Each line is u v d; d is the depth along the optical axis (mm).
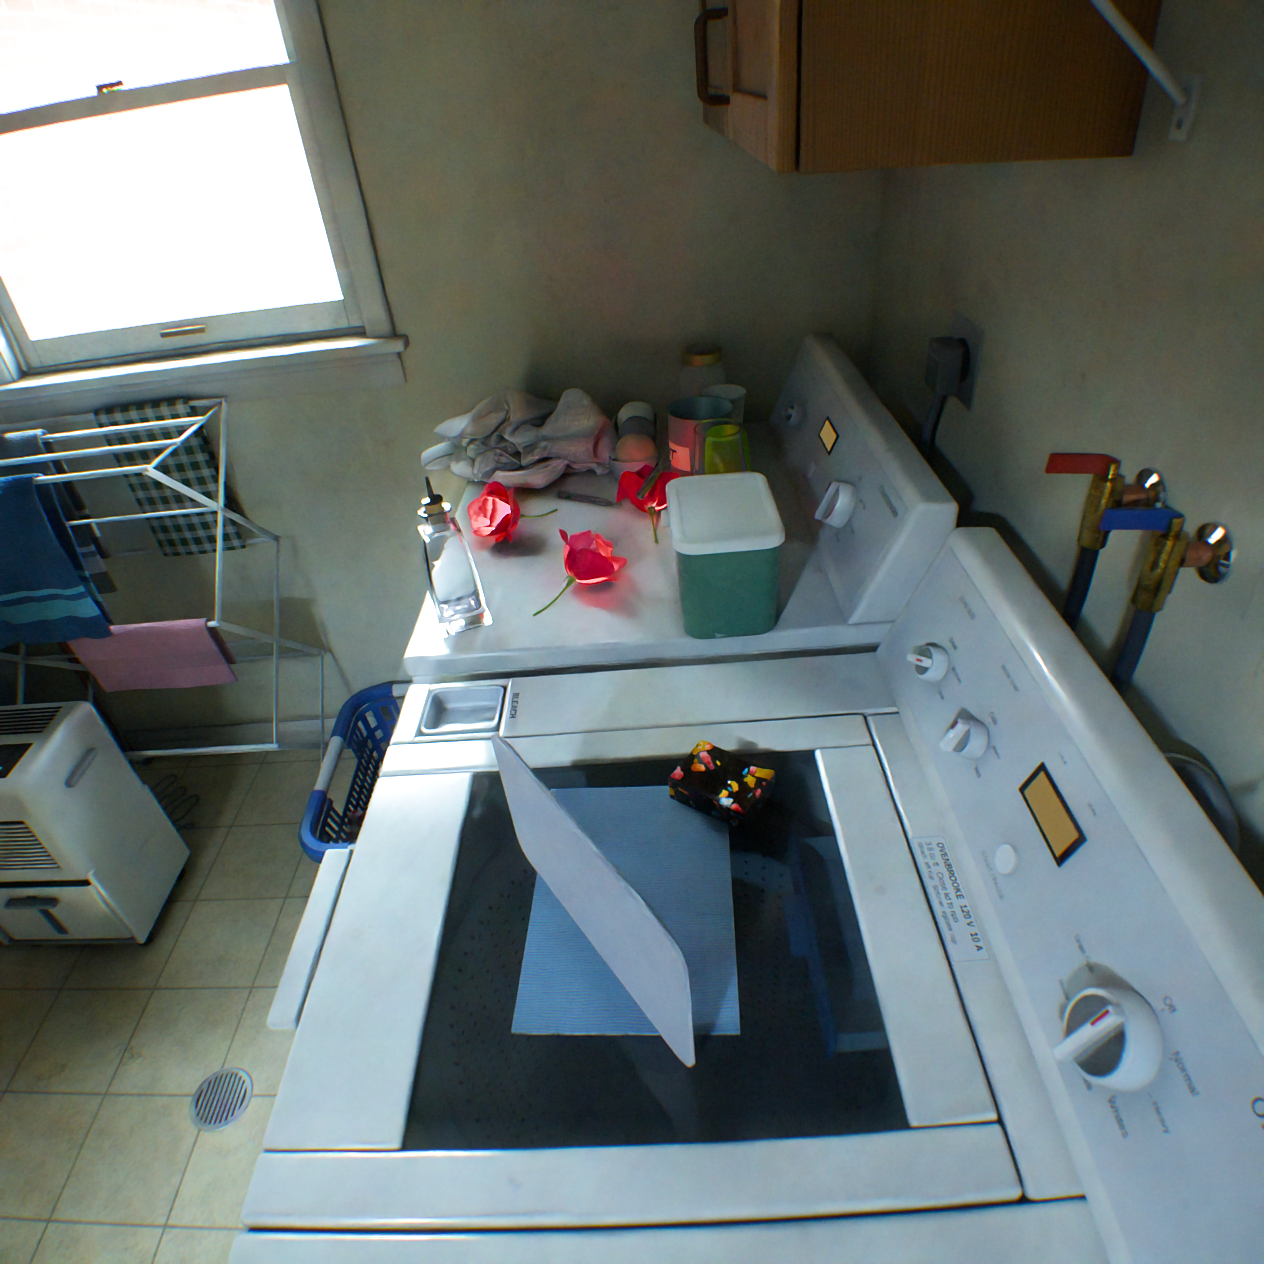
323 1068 589
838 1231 480
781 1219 502
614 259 1515
